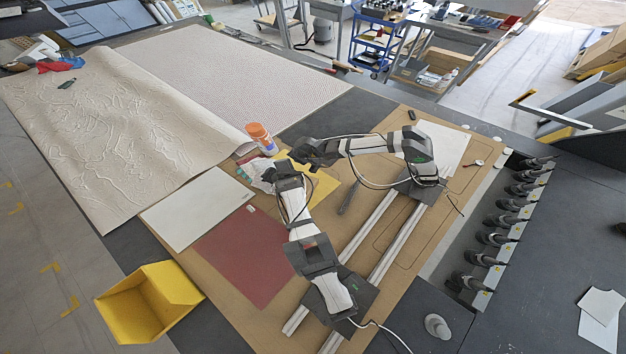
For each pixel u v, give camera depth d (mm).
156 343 1123
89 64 1364
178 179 816
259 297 589
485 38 1482
